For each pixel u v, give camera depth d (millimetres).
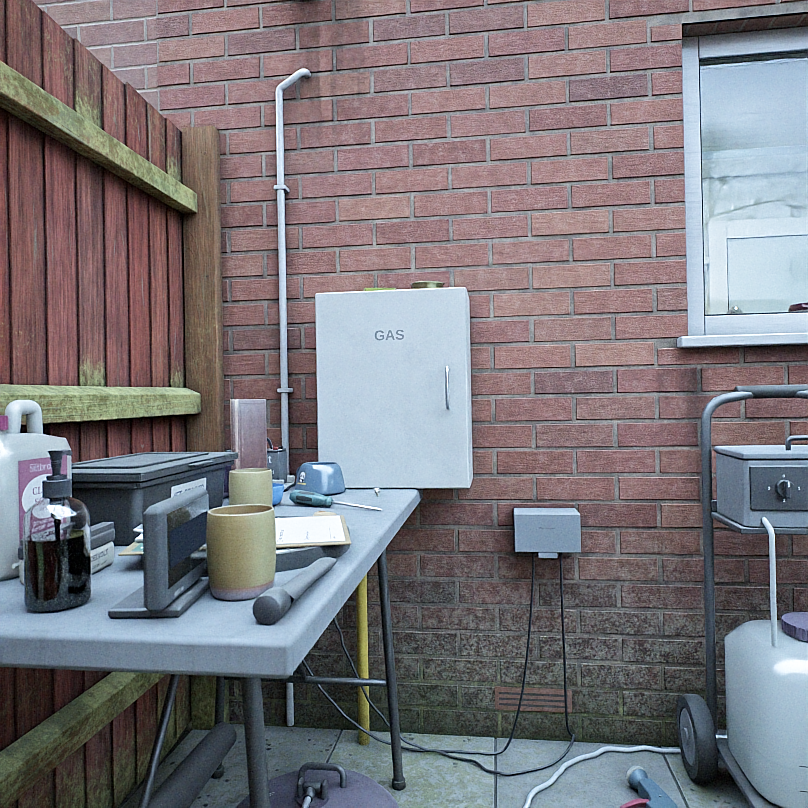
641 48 1818
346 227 1932
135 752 1664
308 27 1951
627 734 1817
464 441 1661
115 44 2041
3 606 761
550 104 1855
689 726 1637
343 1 1937
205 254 1945
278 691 1957
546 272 1852
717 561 1786
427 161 1900
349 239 1931
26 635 676
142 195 1745
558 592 1845
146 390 1689
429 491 1896
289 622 688
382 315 1692
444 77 1894
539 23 1857
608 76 1833
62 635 671
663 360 1807
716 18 1794
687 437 1798
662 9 1810
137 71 2031
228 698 1974
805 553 1754
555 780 1645
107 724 1548
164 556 688
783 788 1344
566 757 1757
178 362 1921
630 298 1820
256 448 1586
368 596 1920
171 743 1841
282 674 635
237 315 1979
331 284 1939
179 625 685
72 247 1453
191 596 752
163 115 2014
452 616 1886
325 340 1712
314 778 1538
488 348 1875
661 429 1807
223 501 1539
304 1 1956
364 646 1841
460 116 1888
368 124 1924
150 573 681
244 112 1978
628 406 1820
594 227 1834
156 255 1807
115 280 1608
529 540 1756
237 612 724
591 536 1833
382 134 1919
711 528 1669
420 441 1677
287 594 708
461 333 1663
